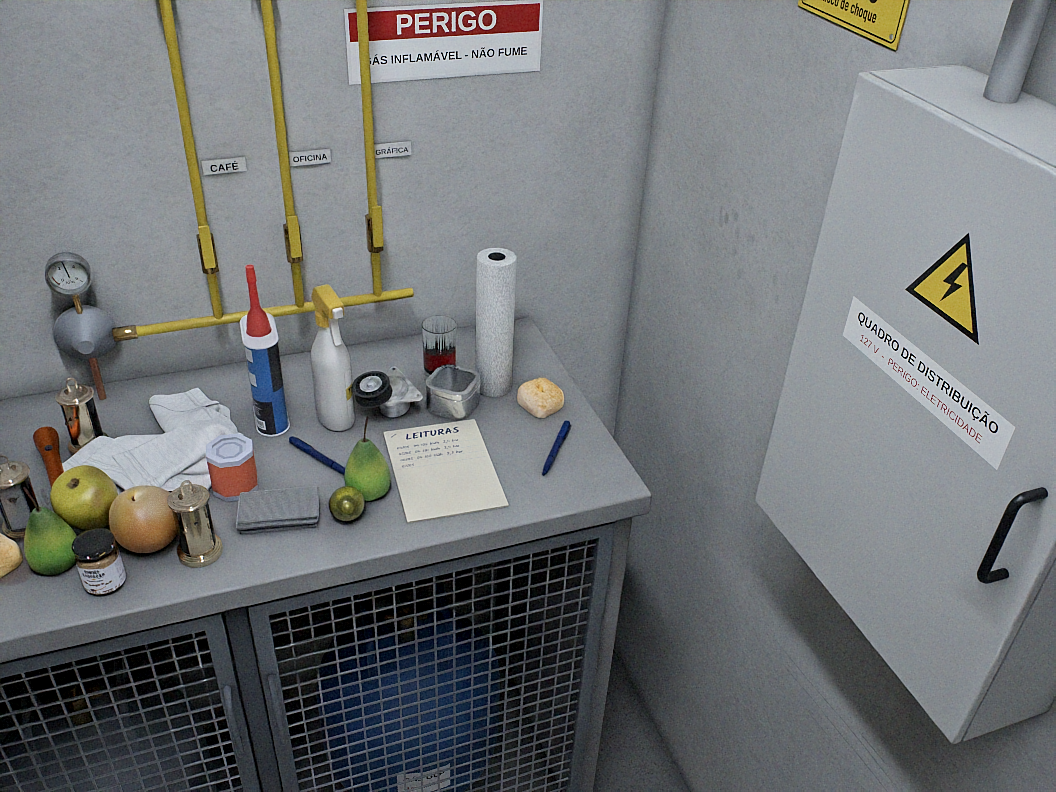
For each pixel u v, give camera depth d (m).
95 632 1.198
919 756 1.265
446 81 1.502
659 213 1.701
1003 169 0.810
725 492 1.647
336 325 1.401
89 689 1.605
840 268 1.039
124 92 1.347
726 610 1.719
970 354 0.882
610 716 2.156
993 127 0.845
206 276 1.547
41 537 1.206
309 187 1.522
